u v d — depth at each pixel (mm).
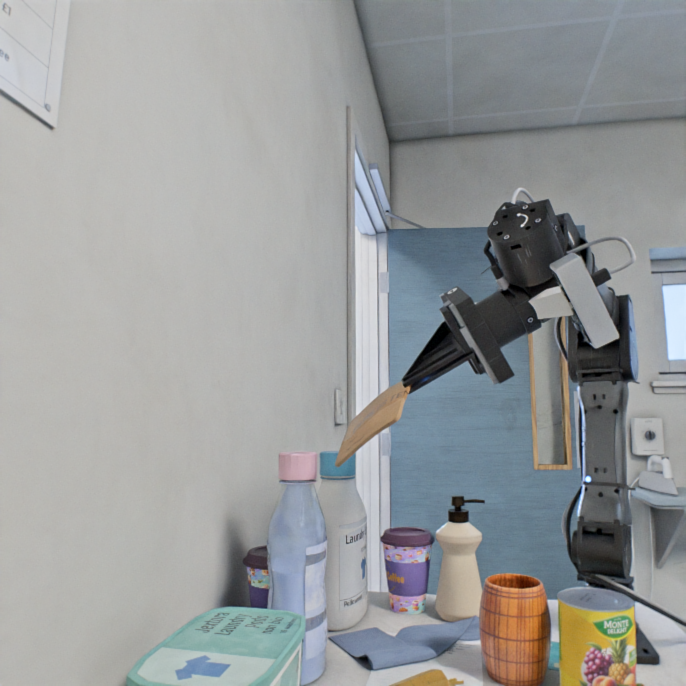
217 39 718
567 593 581
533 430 2358
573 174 2623
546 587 2269
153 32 558
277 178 961
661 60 2135
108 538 465
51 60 405
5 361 362
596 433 741
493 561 2300
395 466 2386
